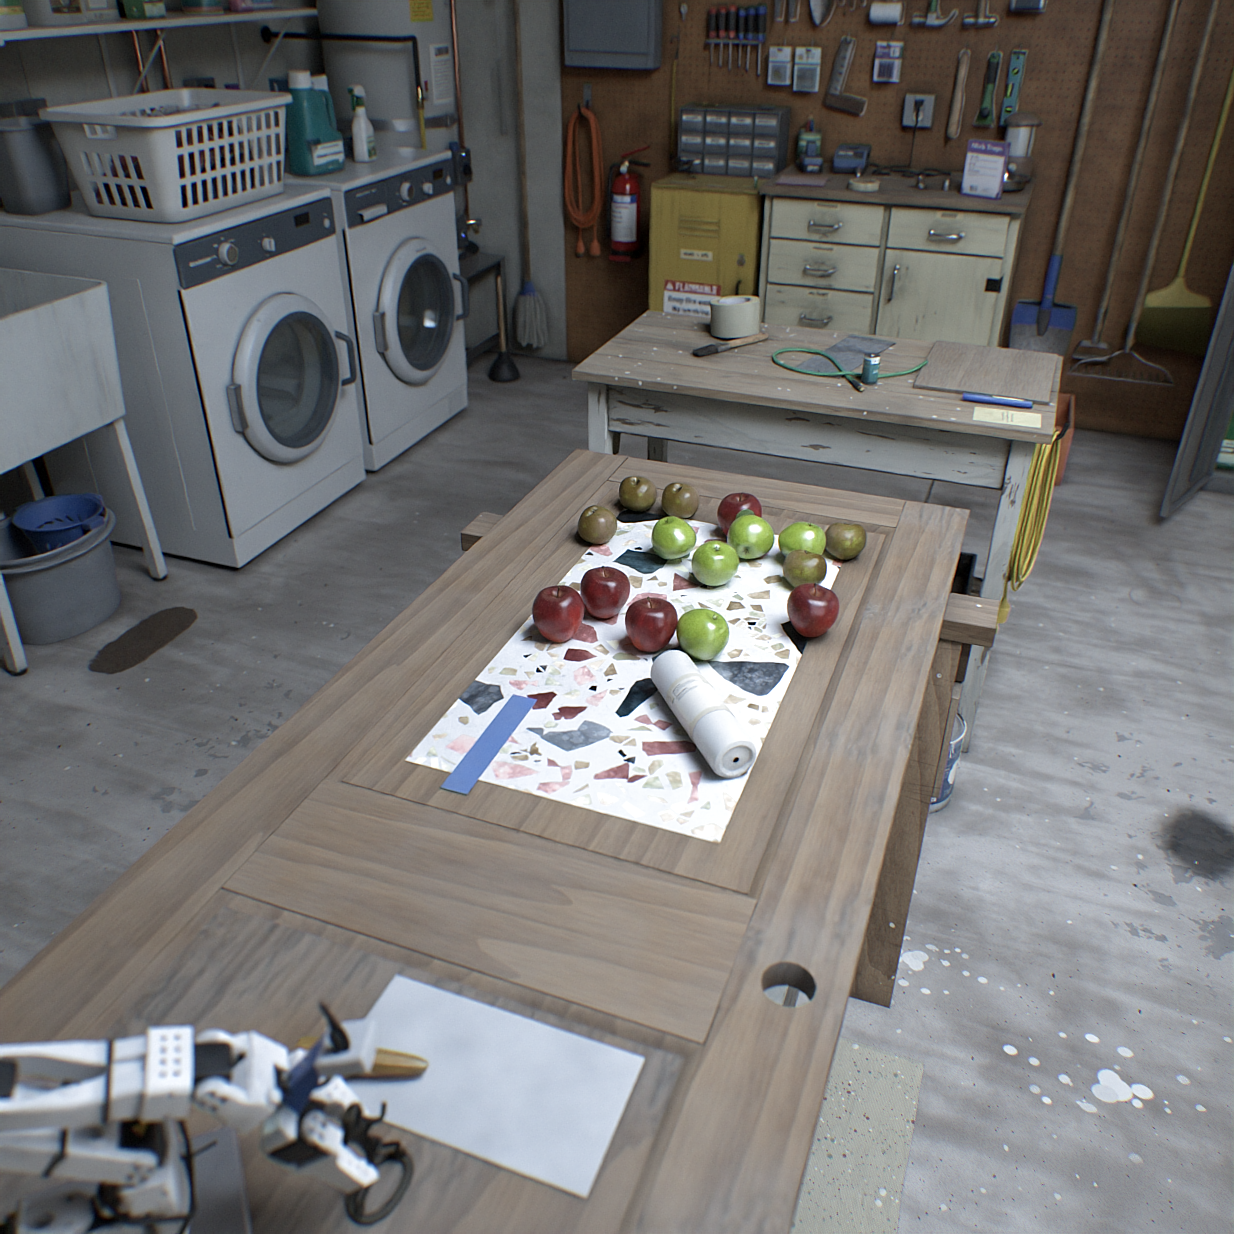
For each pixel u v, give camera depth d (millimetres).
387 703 1439
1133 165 3633
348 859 1193
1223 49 3486
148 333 2887
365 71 3962
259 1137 926
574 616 1548
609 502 1984
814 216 3689
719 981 1055
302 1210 872
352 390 3566
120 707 2656
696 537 1866
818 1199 1620
